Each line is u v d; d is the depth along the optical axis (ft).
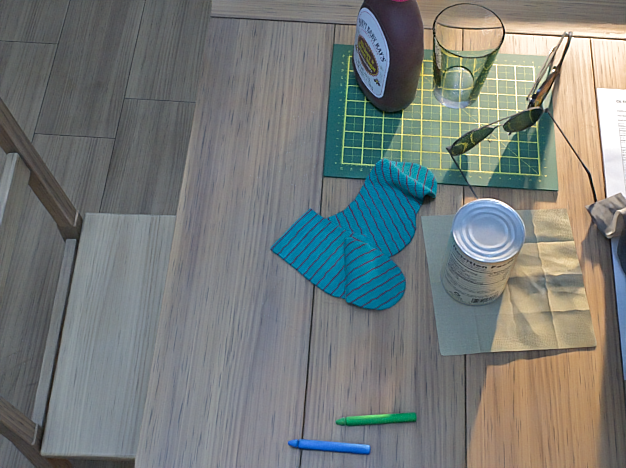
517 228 3.332
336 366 3.462
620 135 3.983
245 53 4.205
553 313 3.564
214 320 3.553
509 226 3.336
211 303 3.589
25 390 5.988
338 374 3.446
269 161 3.915
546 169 3.885
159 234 4.830
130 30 7.494
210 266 3.668
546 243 3.718
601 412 3.377
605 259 3.688
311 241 3.700
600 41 4.246
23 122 7.039
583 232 3.749
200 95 4.087
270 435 3.331
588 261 3.684
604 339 3.519
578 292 3.611
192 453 3.298
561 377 3.443
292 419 3.361
